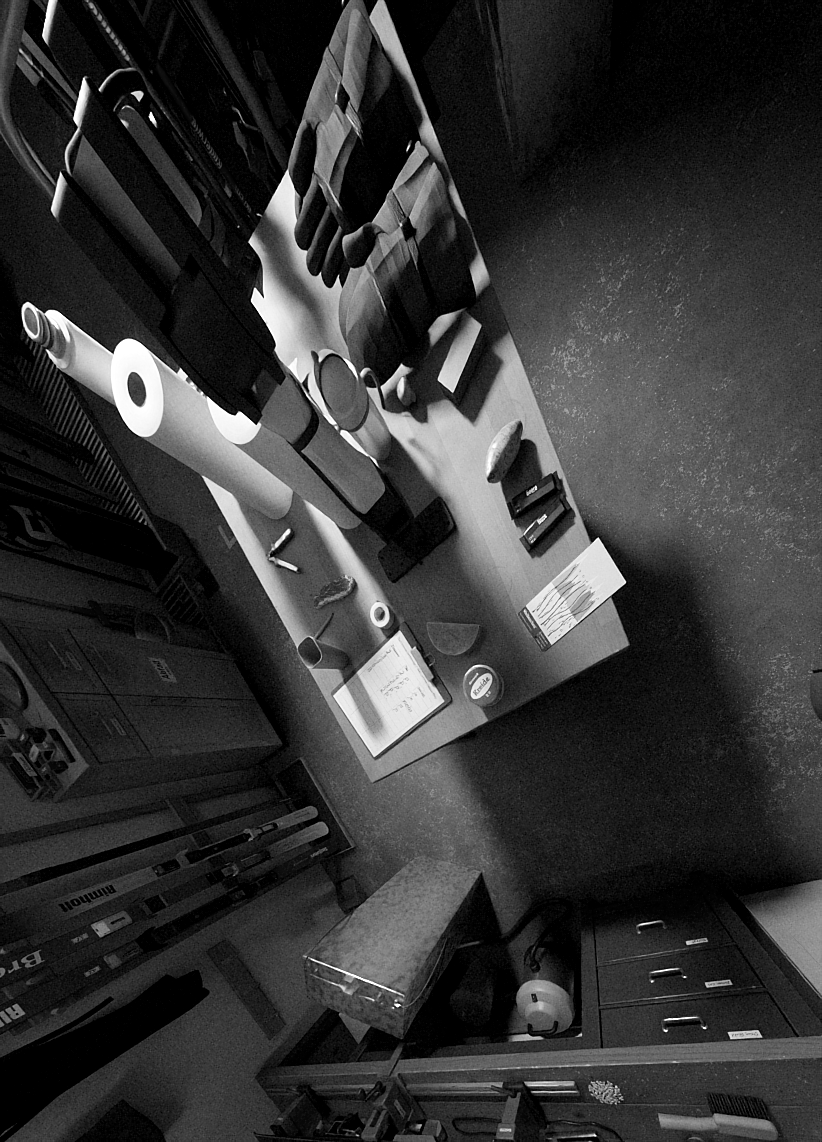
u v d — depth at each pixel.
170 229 0.243
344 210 0.485
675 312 0.952
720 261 0.900
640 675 1.261
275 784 2.007
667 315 0.958
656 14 0.811
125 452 1.606
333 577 0.720
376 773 0.849
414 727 0.773
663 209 0.901
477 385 0.546
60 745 1.050
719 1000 0.866
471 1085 0.964
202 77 1.092
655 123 0.861
